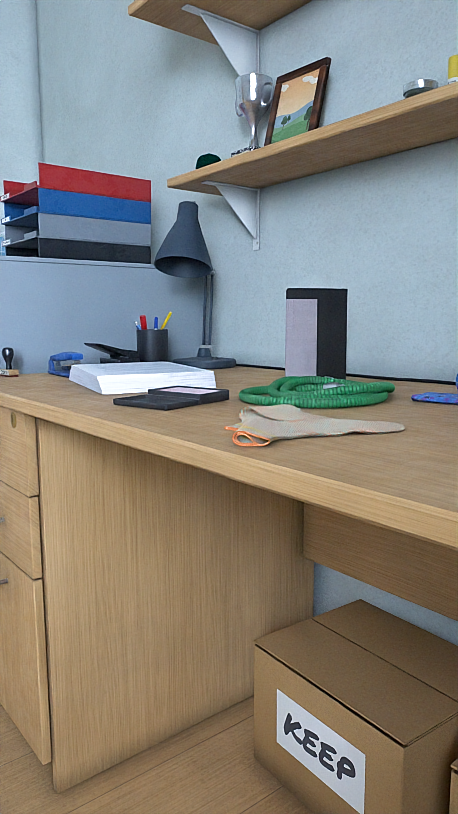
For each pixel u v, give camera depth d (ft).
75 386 3.823
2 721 4.375
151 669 4.035
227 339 5.712
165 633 4.076
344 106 4.407
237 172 4.600
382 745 3.046
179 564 4.090
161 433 2.213
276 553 4.650
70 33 7.624
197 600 4.218
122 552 3.805
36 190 5.227
